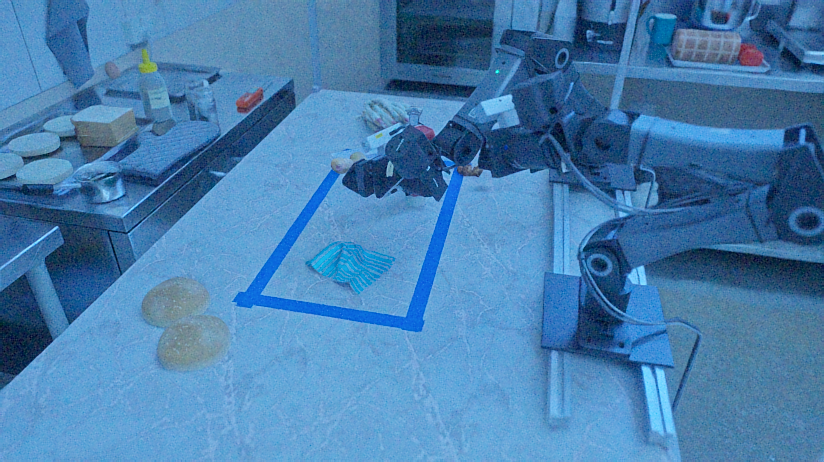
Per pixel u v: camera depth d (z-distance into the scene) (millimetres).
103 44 1920
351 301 1020
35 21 1655
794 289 2476
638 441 788
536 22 2163
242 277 1072
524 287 1061
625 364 906
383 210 1278
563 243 1130
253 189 1345
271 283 1058
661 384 833
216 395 842
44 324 1455
